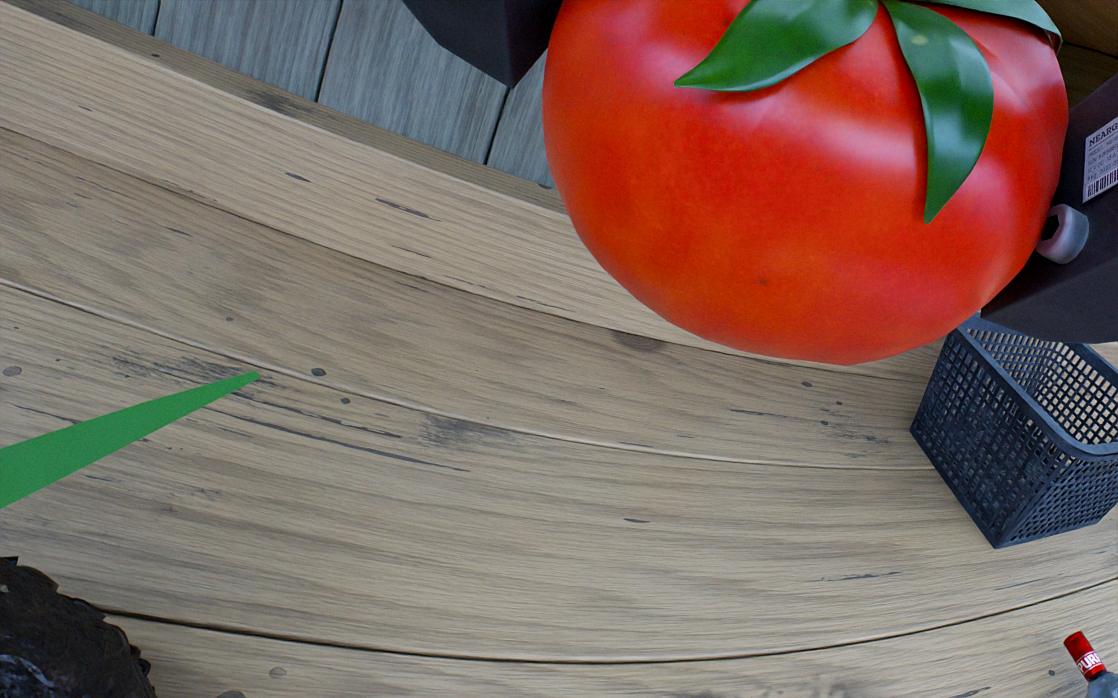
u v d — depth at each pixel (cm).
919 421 48.0
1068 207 5.8
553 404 30.8
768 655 22.3
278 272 24.3
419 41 32.3
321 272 26.9
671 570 24.5
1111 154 6.0
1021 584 34.8
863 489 38.5
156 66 20.1
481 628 16.1
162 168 21.4
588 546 23.1
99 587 7.6
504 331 33.9
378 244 30.6
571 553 22.2
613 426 32.1
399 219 31.1
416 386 25.2
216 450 14.2
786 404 44.3
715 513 29.9
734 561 27.1
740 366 46.2
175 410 8.1
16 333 10.3
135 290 16.1
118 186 19.1
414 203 31.4
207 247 21.5
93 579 7.6
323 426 19.1
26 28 14.8
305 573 13.2
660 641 20.3
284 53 27.3
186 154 22.2
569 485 26.0
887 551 33.3
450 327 30.9
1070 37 51.7
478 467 23.4
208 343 17.5
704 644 21.3
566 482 26.0
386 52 31.2
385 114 32.3
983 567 35.2
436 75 33.5
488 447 24.9
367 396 22.5
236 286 21.2
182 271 19.1
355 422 20.6
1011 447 39.0
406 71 32.3
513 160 38.0
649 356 40.9
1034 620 31.6
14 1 14.3
